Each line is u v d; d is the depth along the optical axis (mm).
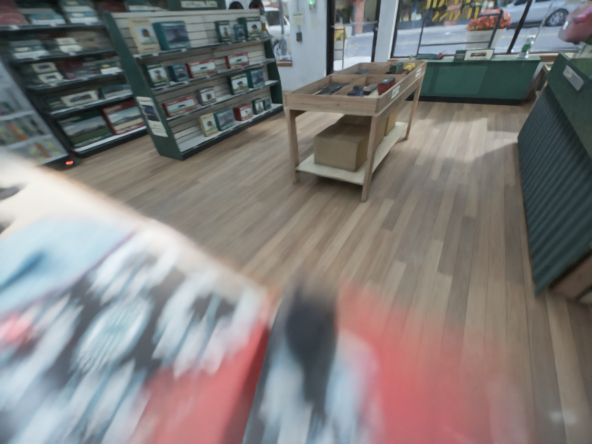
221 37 3042
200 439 70
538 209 1509
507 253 1480
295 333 149
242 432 85
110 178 2837
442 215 1805
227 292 341
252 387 104
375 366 89
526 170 2006
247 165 2778
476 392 70
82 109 3519
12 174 762
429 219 1783
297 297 150
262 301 326
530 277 1338
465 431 60
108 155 3445
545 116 1986
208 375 100
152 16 2518
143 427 78
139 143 3735
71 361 285
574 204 1161
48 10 2908
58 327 322
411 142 2867
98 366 277
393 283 1386
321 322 145
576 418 878
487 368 1022
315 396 237
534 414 896
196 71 2900
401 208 1913
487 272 1388
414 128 3202
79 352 292
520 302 1232
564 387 950
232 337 290
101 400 250
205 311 320
